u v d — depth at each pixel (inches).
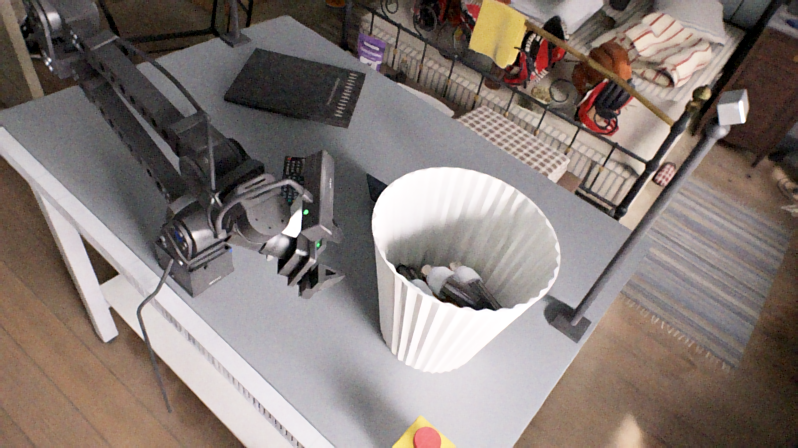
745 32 124.79
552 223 48.24
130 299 65.65
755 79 116.18
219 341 35.33
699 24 109.30
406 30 85.48
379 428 33.20
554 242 32.09
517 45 76.25
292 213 27.74
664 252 101.15
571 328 40.23
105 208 40.79
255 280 38.81
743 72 116.83
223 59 56.29
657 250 101.20
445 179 35.10
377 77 59.03
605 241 47.87
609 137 82.81
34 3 31.34
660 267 98.33
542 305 41.82
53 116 46.37
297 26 63.27
